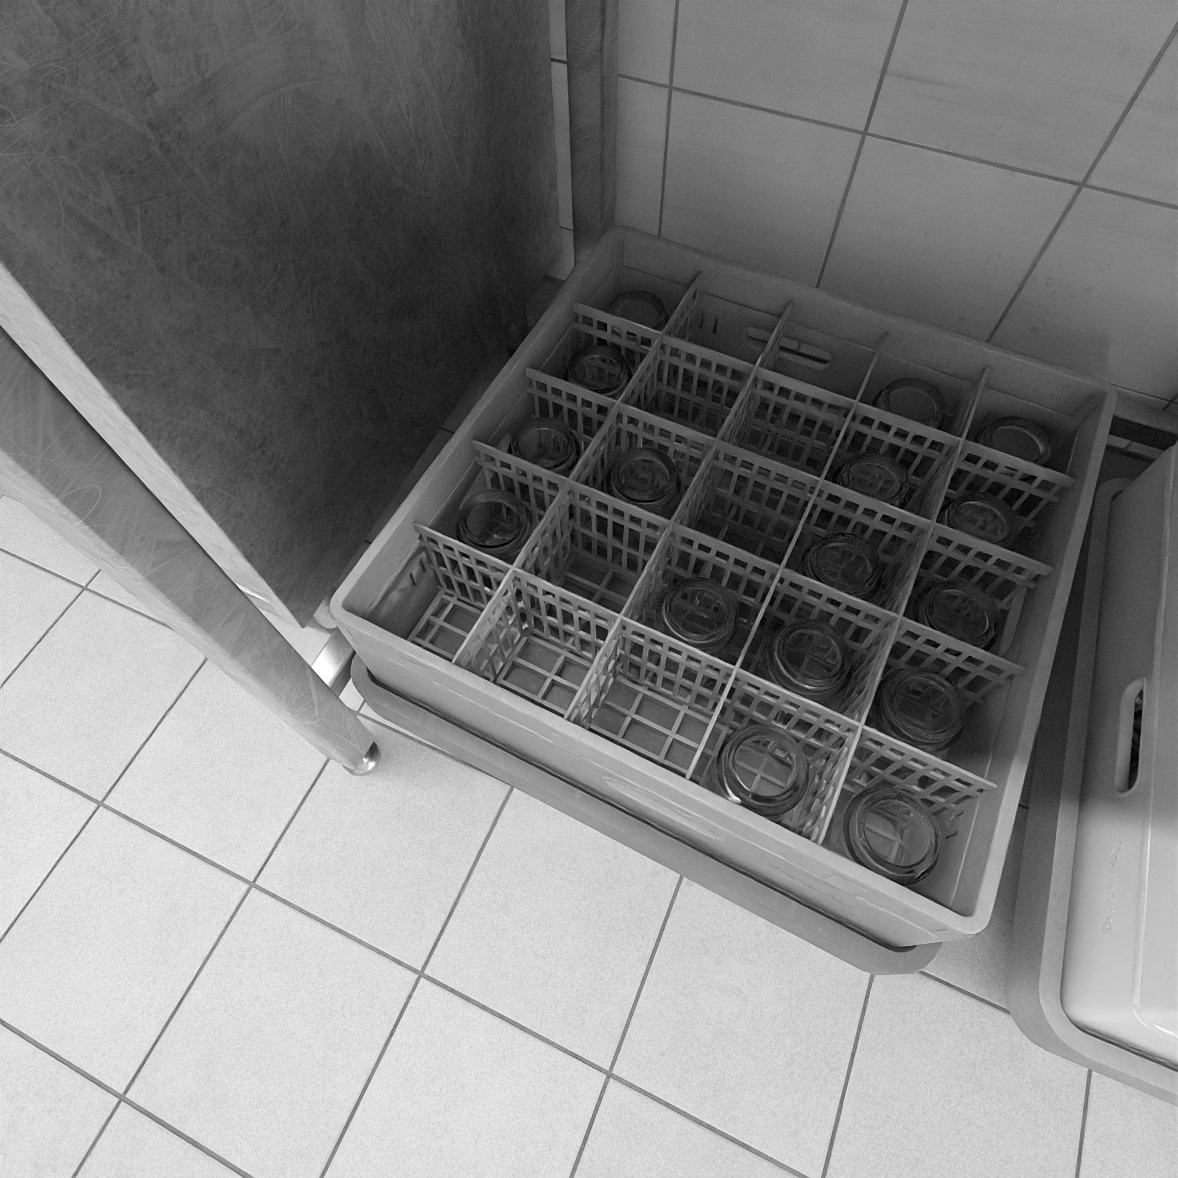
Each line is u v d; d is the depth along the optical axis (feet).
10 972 2.441
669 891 2.526
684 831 1.983
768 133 2.515
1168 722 1.818
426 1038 2.338
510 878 2.553
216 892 2.546
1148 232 2.287
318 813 2.663
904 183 2.465
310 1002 2.389
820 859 1.593
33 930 2.499
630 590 2.441
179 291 1.546
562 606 2.041
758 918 2.483
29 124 1.180
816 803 1.916
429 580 2.318
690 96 2.522
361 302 2.117
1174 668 1.871
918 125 2.308
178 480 1.732
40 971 2.441
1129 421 2.655
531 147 2.704
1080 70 2.035
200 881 2.563
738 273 2.455
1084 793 2.078
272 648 1.840
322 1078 2.293
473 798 2.679
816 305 2.416
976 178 2.363
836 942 1.893
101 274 1.378
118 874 2.577
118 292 1.422
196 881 2.563
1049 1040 1.846
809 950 2.437
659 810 1.929
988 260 2.558
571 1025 2.349
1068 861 1.974
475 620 2.399
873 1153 2.187
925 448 2.259
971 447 2.175
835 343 2.499
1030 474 2.155
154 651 2.965
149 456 1.675
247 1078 2.296
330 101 1.741
